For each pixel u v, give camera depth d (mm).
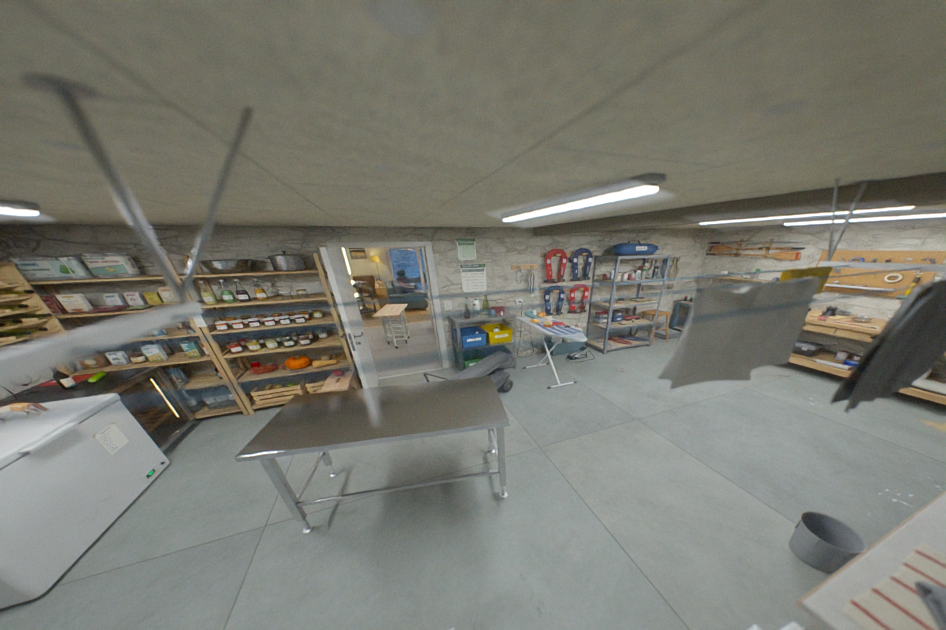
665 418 2676
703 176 968
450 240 3225
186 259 2469
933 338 773
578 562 1477
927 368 897
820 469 2047
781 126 557
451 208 1657
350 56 332
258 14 270
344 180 932
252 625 1252
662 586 1367
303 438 1360
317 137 570
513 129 548
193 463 2217
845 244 3351
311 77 371
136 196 1133
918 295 636
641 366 3816
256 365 2892
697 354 733
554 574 1425
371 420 1493
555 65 355
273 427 1449
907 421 2567
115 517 1737
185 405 2569
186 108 445
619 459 2177
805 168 886
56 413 190
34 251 2171
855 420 2594
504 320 3871
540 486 1947
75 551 1512
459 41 311
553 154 704
